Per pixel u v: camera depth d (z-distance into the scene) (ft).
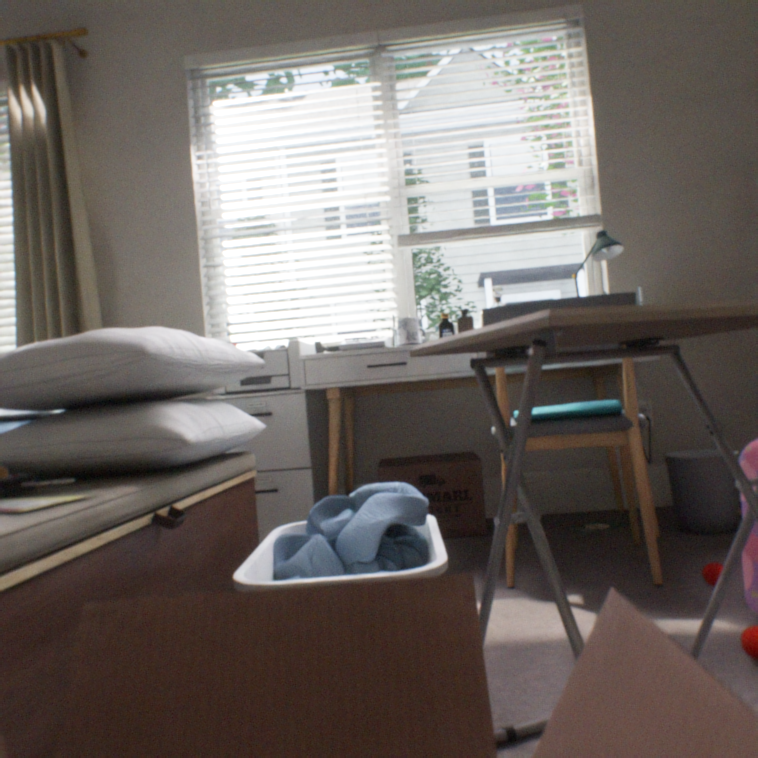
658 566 5.971
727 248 9.471
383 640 1.579
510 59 9.934
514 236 9.782
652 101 9.598
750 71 9.481
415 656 1.555
